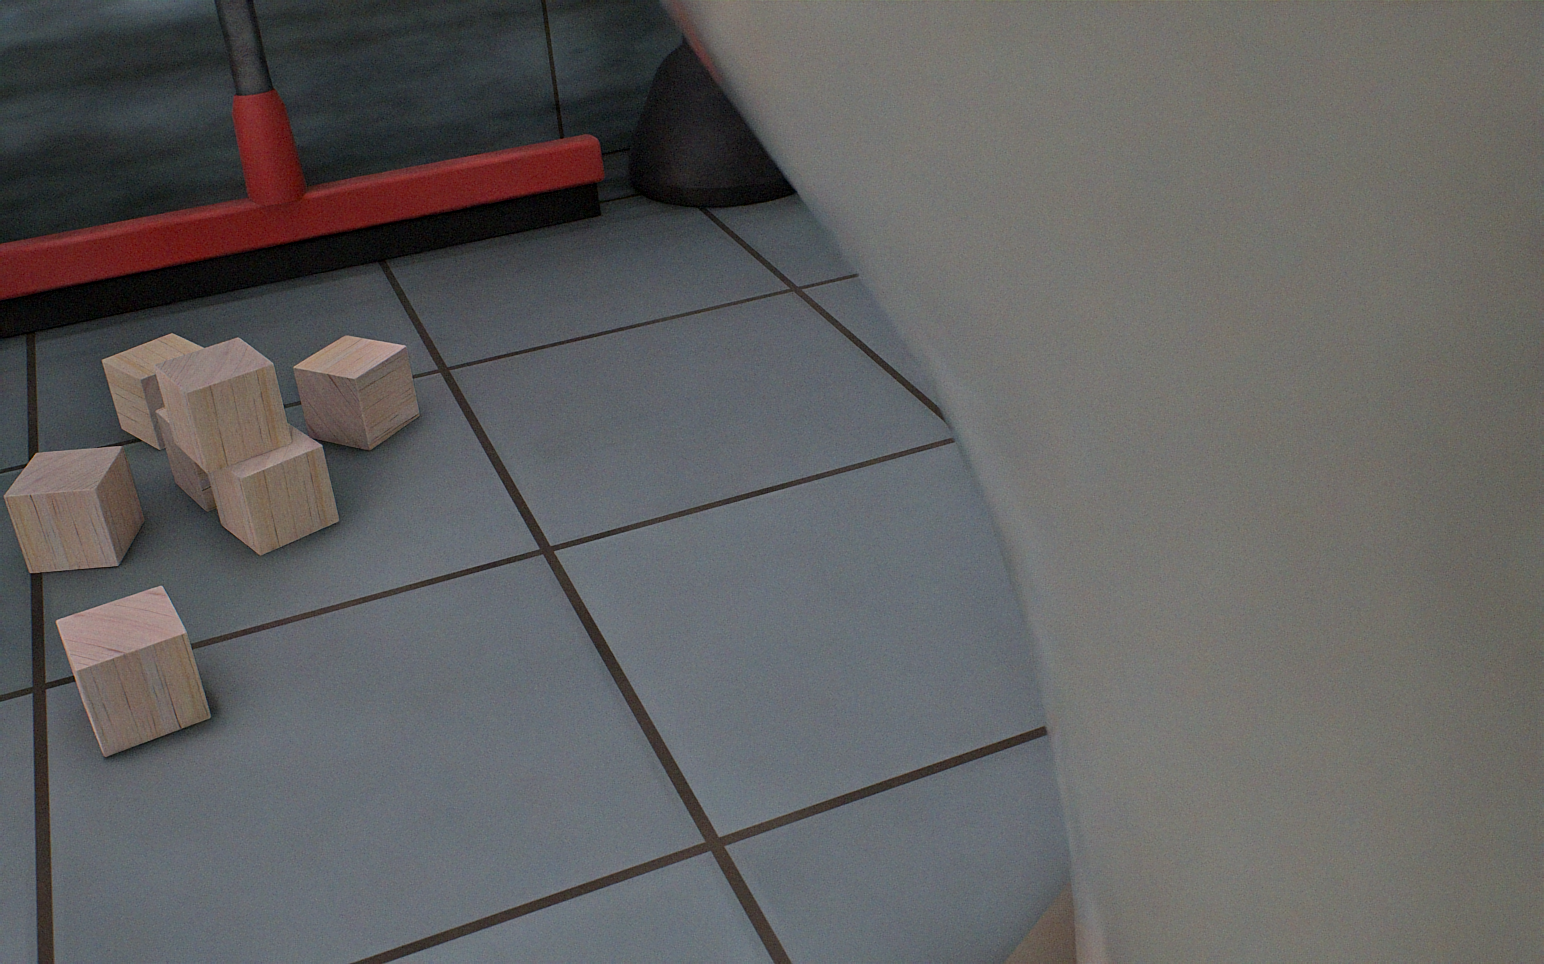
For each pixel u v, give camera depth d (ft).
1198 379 0.654
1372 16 0.474
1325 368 0.615
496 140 3.641
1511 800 0.803
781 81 0.696
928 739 1.837
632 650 2.025
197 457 2.250
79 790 1.852
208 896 1.687
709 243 3.224
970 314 0.746
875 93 0.628
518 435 2.554
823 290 2.983
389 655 2.048
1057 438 0.796
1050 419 0.781
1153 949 1.134
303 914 1.656
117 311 3.084
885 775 1.787
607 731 1.886
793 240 3.210
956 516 2.256
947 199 0.658
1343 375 0.614
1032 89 0.562
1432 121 0.500
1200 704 0.892
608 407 2.620
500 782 1.818
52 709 1.992
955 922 1.590
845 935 1.584
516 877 1.683
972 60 0.569
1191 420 0.686
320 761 1.871
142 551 2.313
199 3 3.280
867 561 2.170
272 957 1.606
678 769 1.818
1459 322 0.568
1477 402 0.600
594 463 2.457
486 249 3.272
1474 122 0.497
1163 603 0.847
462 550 2.260
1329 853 0.897
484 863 1.705
